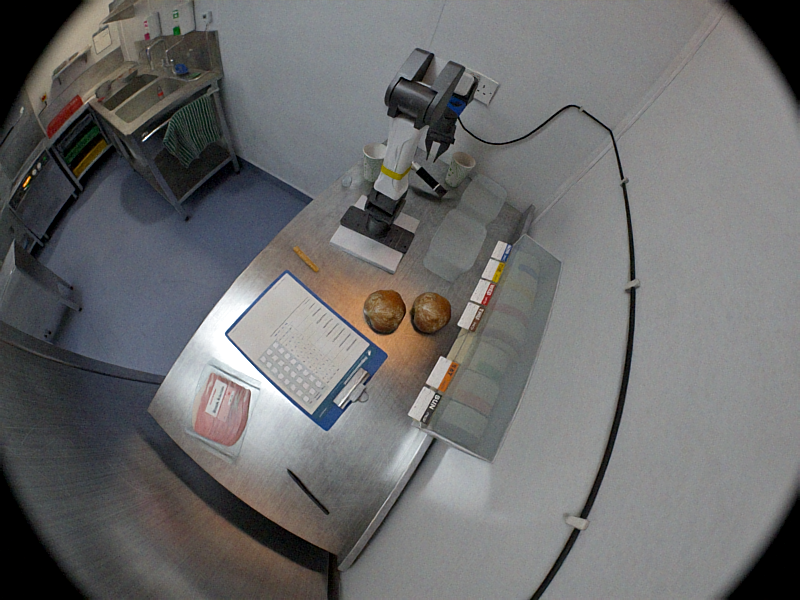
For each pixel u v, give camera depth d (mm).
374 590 269
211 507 347
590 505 142
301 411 523
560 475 202
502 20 411
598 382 236
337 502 465
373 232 669
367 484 496
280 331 569
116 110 687
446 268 733
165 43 660
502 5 369
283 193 1710
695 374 122
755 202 80
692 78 162
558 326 383
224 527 317
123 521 129
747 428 52
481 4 391
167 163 1363
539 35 401
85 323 979
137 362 1072
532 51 452
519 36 431
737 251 106
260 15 576
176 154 970
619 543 93
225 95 1093
